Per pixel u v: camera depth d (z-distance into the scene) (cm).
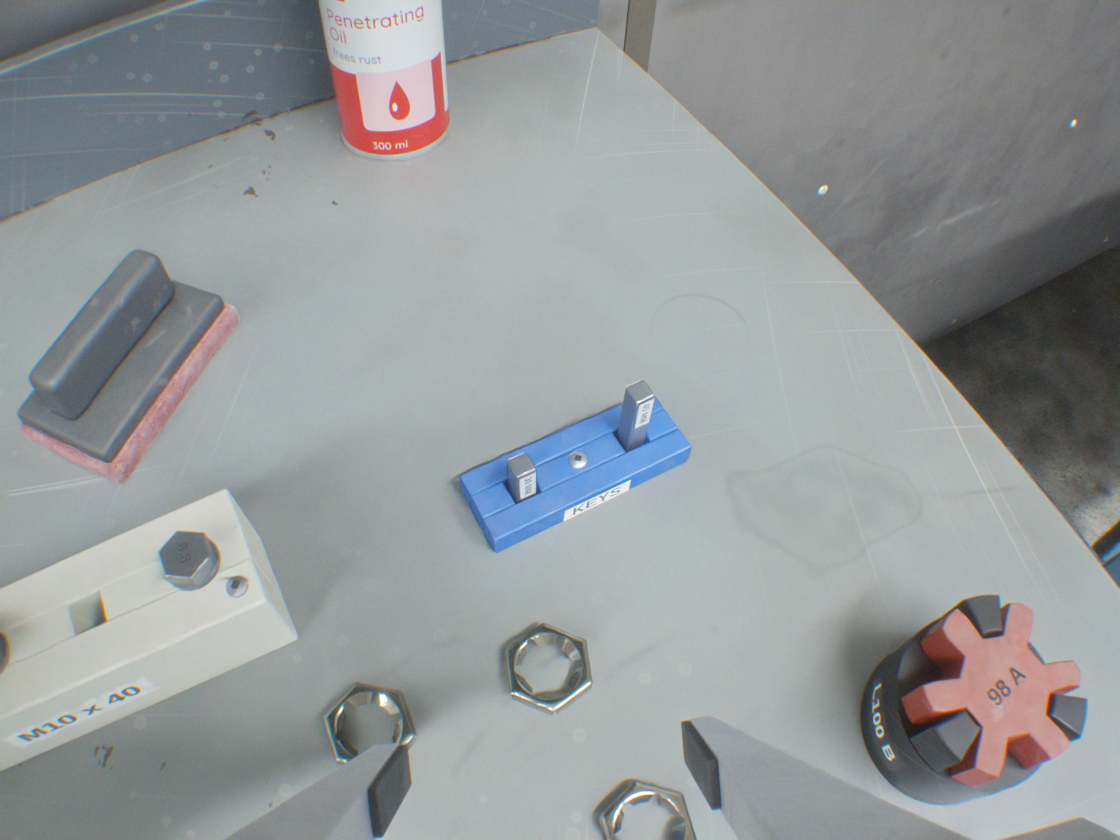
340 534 30.9
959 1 73.7
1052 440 145.2
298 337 36.1
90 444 29.9
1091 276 172.6
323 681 27.7
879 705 26.2
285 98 44.7
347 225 40.2
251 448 32.8
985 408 148.5
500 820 25.4
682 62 63.5
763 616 29.9
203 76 40.7
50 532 29.9
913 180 99.3
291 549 30.4
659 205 42.1
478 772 26.3
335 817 11.9
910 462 34.1
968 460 34.3
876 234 106.1
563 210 41.5
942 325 151.8
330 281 38.1
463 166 43.1
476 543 31.0
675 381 35.8
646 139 45.3
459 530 31.3
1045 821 25.6
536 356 36.1
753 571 30.9
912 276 124.3
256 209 40.7
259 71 42.4
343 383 34.8
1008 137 103.4
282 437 33.1
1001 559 31.6
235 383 34.5
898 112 85.0
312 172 42.5
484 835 25.1
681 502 32.5
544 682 28.2
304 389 34.5
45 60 34.6
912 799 26.2
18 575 28.8
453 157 43.5
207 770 25.5
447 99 43.2
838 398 35.7
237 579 24.9
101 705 24.4
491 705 27.6
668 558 31.1
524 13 48.5
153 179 42.0
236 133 44.4
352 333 36.3
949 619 24.6
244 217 40.4
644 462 31.9
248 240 39.4
